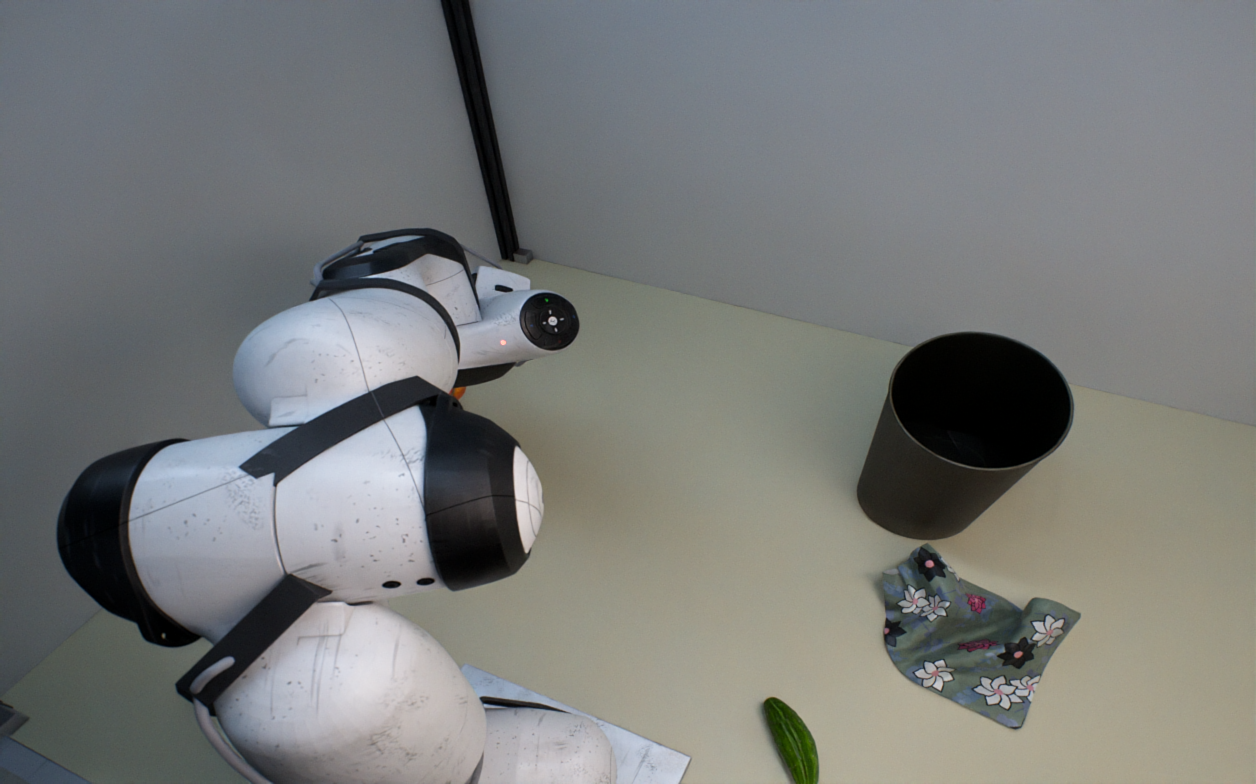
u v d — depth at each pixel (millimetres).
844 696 933
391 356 412
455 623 1014
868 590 1035
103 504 342
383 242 704
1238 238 999
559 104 1257
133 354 931
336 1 990
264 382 396
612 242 1473
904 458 911
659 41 1097
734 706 927
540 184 1423
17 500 874
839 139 1110
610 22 1103
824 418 1263
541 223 1509
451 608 1030
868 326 1387
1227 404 1216
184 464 355
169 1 806
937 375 1049
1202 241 1021
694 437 1240
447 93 1251
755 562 1070
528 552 399
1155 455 1192
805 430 1245
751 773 872
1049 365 950
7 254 763
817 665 962
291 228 1072
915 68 986
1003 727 902
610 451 1222
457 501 348
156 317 939
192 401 1038
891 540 1091
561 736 553
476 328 720
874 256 1255
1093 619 998
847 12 964
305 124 1023
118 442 961
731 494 1156
